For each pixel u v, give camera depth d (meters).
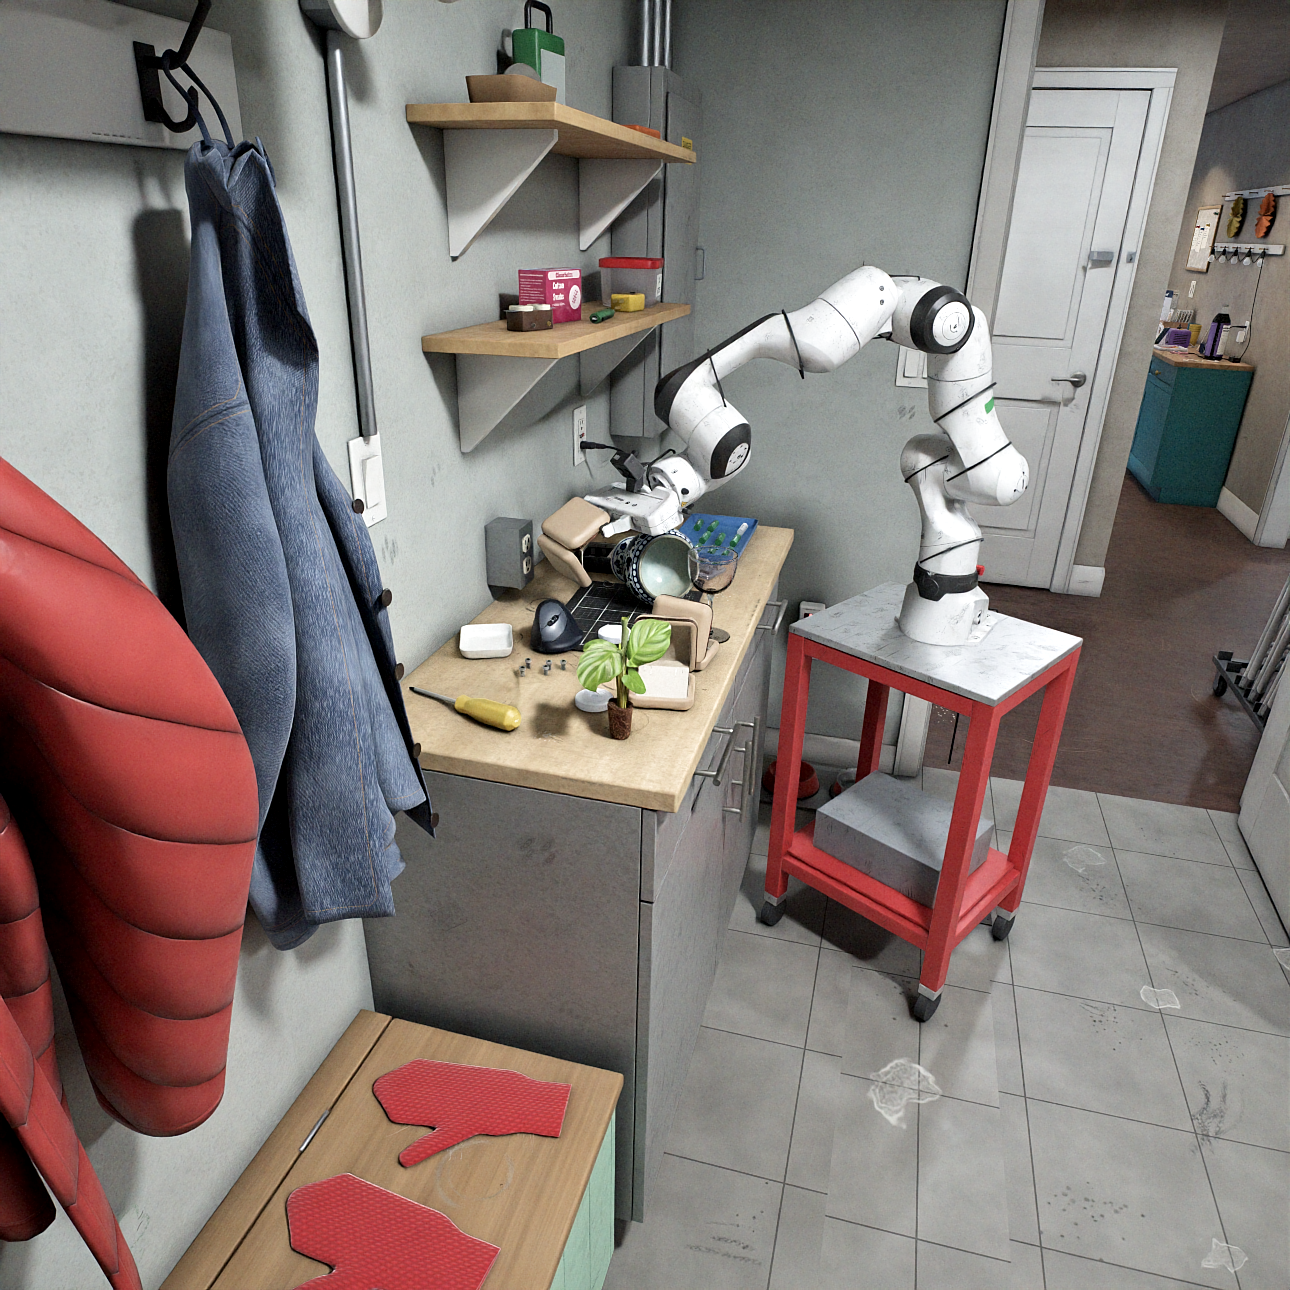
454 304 1.343
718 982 2.028
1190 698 3.332
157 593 0.858
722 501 2.642
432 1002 1.344
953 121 2.131
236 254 0.753
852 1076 1.806
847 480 2.525
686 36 2.205
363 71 1.054
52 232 0.701
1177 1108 1.746
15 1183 0.589
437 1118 1.171
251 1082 1.100
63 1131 0.589
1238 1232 1.522
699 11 2.177
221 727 0.614
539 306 1.357
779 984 2.026
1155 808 2.680
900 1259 1.479
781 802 2.051
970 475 1.661
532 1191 1.092
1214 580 4.504
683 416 1.504
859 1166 1.629
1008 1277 1.453
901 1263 1.473
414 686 1.318
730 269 2.390
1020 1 1.996
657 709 1.272
